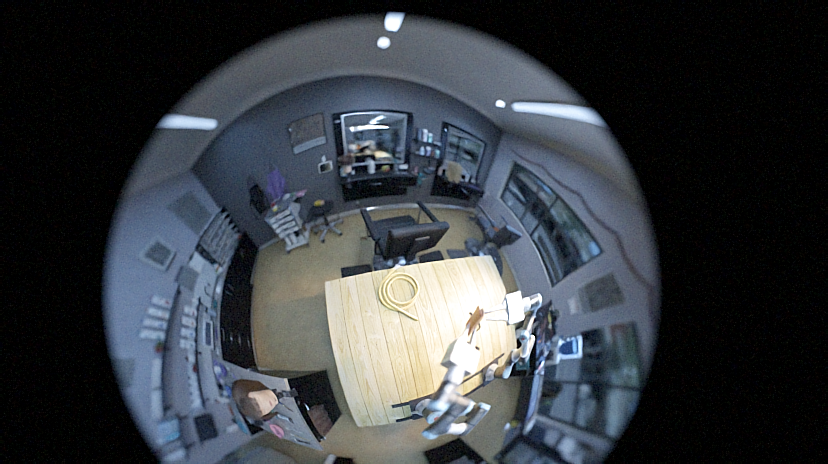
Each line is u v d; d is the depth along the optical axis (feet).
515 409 2.346
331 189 5.284
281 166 2.552
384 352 2.554
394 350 2.566
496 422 2.440
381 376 2.380
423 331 2.690
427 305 2.876
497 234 3.819
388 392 2.250
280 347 4.671
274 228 4.652
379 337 2.657
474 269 3.207
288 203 3.936
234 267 3.807
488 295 2.947
